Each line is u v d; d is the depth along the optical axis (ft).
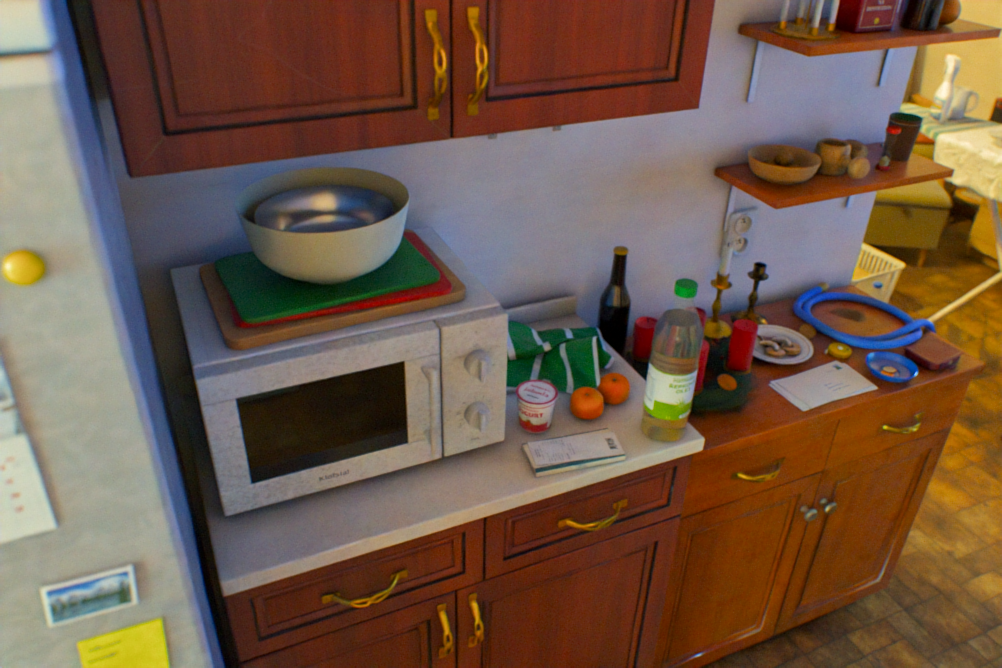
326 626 4.131
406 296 3.939
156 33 2.896
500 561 4.450
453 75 3.415
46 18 1.725
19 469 2.161
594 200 5.421
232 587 3.661
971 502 8.455
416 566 4.218
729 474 5.291
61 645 2.509
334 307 3.834
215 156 3.170
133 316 2.623
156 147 3.064
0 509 2.192
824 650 6.884
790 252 6.472
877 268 11.876
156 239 4.349
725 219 5.984
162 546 2.510
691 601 5.923
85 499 2.305
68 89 1.903
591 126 5.126
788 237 6.377
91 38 3.769
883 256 11.750
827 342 6.075
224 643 5.026
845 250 6.739
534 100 3.622
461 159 4.864
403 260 4.196
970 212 14.708
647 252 5.844
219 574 3.669
